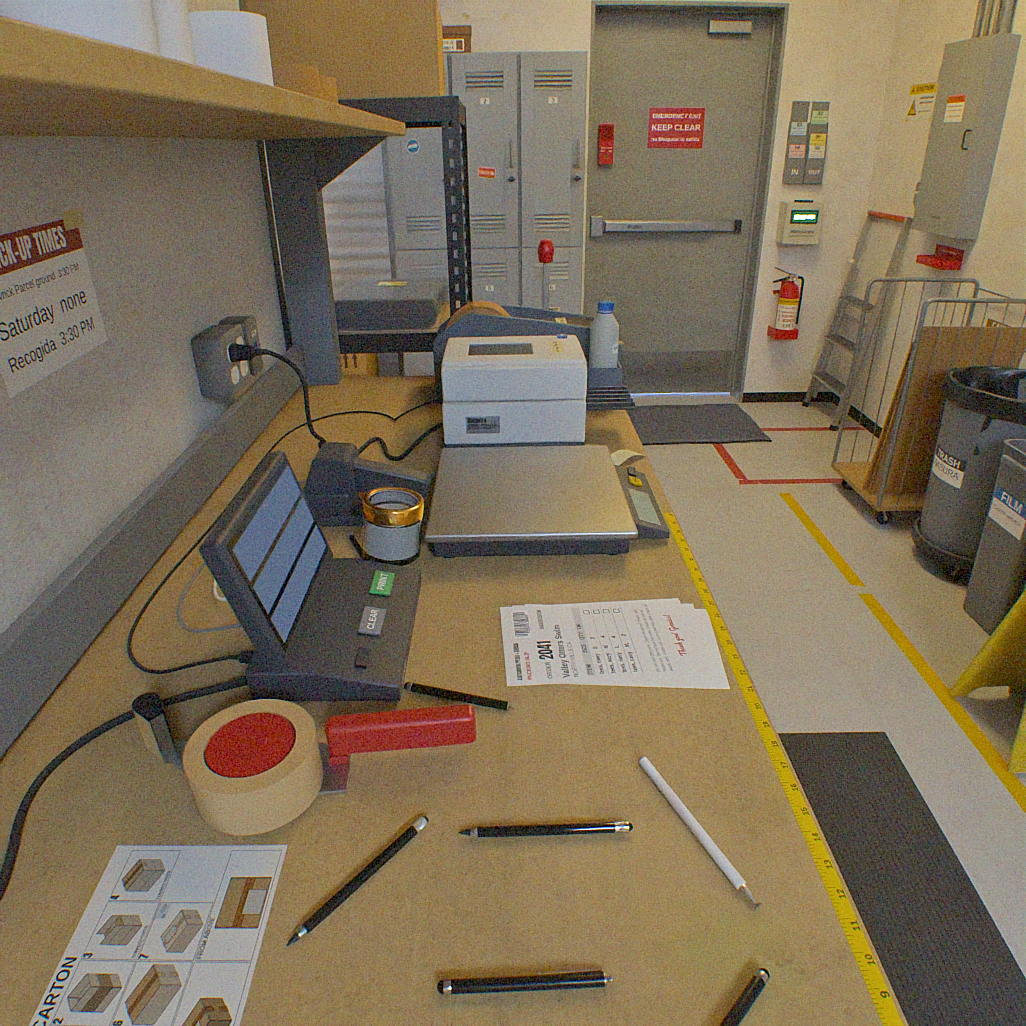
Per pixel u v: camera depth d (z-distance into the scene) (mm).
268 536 712
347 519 1019
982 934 1343
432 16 1417
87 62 323
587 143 3611
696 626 806
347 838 562
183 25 623
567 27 3368
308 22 1411
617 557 945
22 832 562
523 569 922
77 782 611
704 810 581
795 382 4210
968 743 1804
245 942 483
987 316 2813
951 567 2482
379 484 1014
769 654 2155
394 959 474
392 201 3317
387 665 716
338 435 1363
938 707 1928
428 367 3689
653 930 489
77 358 814
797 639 2218
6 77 268
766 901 506
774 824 566
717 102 3657
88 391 837
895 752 1785
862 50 3409
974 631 2228
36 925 490
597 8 3403
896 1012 431
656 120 3696
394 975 464
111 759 636
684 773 617
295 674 684
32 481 731
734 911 500
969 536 2387
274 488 755
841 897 506
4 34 264
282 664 678
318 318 1585
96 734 657
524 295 3526
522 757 637
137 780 614
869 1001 439
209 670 749
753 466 3417
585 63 3060
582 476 1067
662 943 481
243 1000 447
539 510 970
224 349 1130
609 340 1424
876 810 1626
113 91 349
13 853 537
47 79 294
